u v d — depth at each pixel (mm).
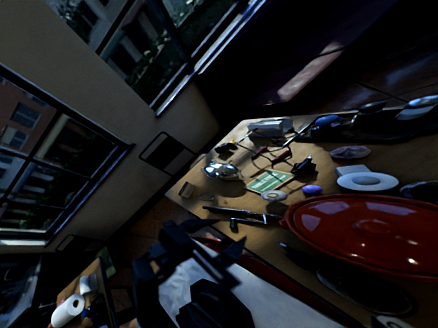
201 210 595
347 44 728
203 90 1012
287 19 877
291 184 428
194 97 1045
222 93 1023
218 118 1266
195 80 961
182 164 1467
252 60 952
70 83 724
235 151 620
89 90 773
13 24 549
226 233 486
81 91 762
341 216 280
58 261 1472
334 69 795
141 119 991
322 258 323
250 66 972
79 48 659
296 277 336
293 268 345
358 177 325
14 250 1296
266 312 404
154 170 1360
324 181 382
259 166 519
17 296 1321
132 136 1046
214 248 845
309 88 813
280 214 412
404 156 313
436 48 734
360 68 921
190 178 728
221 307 428
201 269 575
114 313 666
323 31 858
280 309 390
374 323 192
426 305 230
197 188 666
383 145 342
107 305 699
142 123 1013
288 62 929
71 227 1404
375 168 333
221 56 879
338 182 347
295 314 369
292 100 804
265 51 940
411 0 697
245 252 870
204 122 1231
